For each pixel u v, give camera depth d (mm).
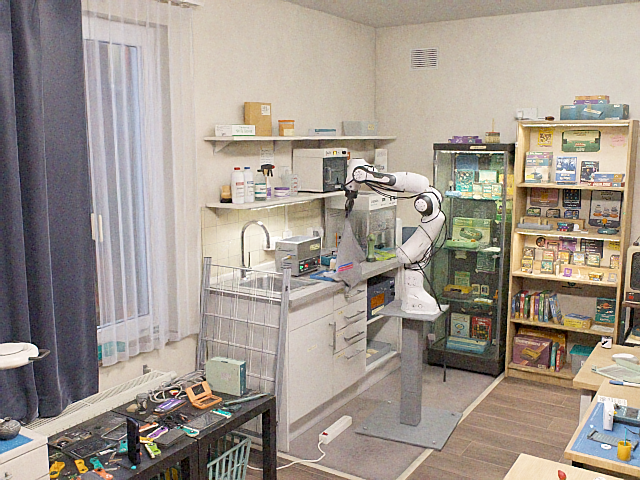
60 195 2786
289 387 3515
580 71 4417
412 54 5030
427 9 4433
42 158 2619
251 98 3945
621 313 4334
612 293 4471
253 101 3963
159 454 2580
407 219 5259
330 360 3864
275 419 3207
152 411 2997
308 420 3836
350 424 3891
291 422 3562
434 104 5004
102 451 2627
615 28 4268
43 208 2652
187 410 3018
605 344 2986
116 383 3245
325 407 3992
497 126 4768
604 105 4104
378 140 5301
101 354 3129
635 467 1841
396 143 5219
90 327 3012
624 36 4246
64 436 2750
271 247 4161
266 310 3494
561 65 4476
